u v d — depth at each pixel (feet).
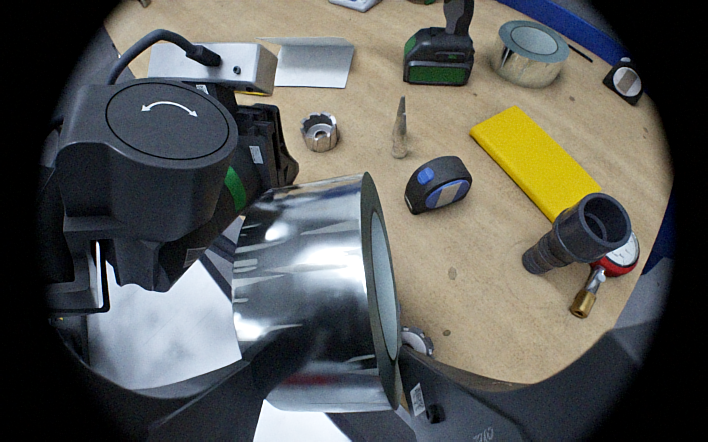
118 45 1.944
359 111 1.402
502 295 0.996
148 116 0.334
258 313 0.322
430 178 0.967
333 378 0.316
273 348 0.319
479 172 1.213
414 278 1.044
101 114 0.296
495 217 1.122
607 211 0.719
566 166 1.144
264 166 0.699
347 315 0.301
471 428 0.210
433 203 1.064
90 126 0.279
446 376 0.269
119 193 0.334
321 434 0.785
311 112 1.289
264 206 0.398
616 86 1.342
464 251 1.073
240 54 0.516
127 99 0.329
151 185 0.324
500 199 1.154
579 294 0.931
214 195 0.425
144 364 0.889
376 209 0.519
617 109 1.332
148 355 0.901
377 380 0.308
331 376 0.315
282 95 1.488
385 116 1.377
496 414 0.178
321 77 1.516
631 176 1.159
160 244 0.425
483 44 1.580
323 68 1.553
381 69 1.524
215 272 1.129
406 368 0.393
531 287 0.999
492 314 0.972
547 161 1.159
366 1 1.766
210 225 0.573
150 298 0.987
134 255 0.443
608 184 1.150
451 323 0.970
